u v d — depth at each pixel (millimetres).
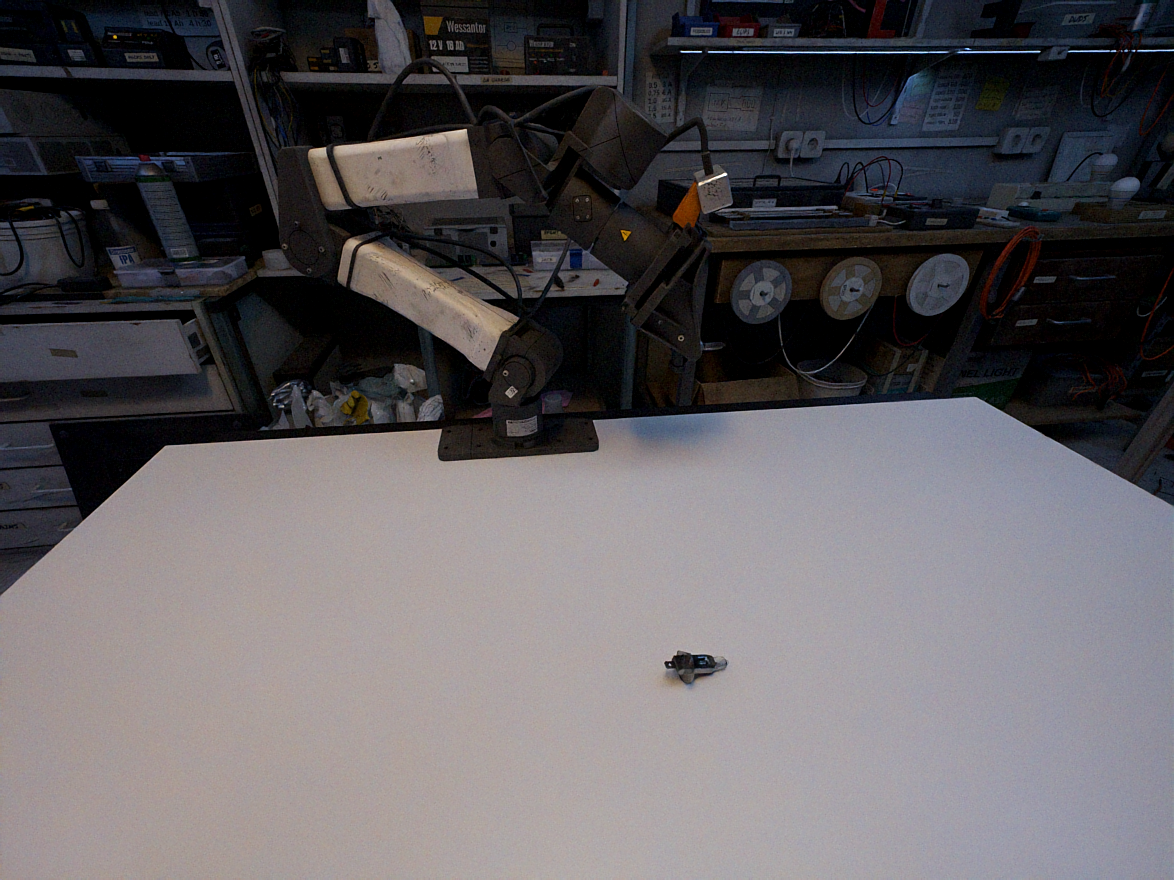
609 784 310
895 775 315
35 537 1568
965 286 1518
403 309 571
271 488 567
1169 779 314
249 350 1495
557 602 429
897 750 327
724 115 1823
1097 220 1527
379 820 295
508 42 1638
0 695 363
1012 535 499
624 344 1422
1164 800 305
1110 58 1885
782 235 1398
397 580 450
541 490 562
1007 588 442
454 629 406
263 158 1397
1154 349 2161
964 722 343
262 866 277
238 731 339
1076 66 1884
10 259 1263
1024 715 347
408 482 576
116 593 440
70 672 377
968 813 298
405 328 2085
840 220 1422
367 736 335
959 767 319
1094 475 584
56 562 472
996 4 1612
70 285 1268
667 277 487
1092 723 343
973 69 1846
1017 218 1615
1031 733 337
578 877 272
